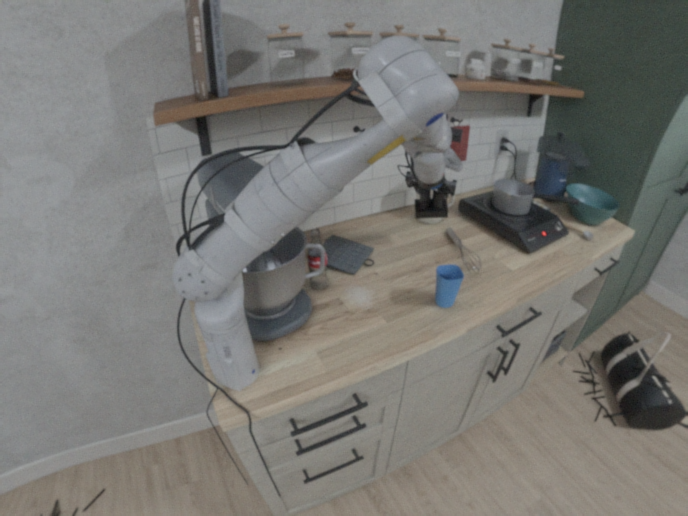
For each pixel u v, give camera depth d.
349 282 1.008
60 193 0.818
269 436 0.779
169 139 0.895
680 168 1.322
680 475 1.204
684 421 1.386
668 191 1.373
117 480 1.278
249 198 0.465
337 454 0.980
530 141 1.538
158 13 0.710
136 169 0.900
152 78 0.795
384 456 1.151
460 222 1.282
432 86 0.351
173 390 1.366
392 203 1.360
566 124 1.421
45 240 0.853
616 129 1.193
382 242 1.177
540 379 1.717
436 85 0.351
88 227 0.907
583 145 1.373
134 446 1.415
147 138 0.872
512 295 0.936
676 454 1.268
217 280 0.533
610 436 1.362
